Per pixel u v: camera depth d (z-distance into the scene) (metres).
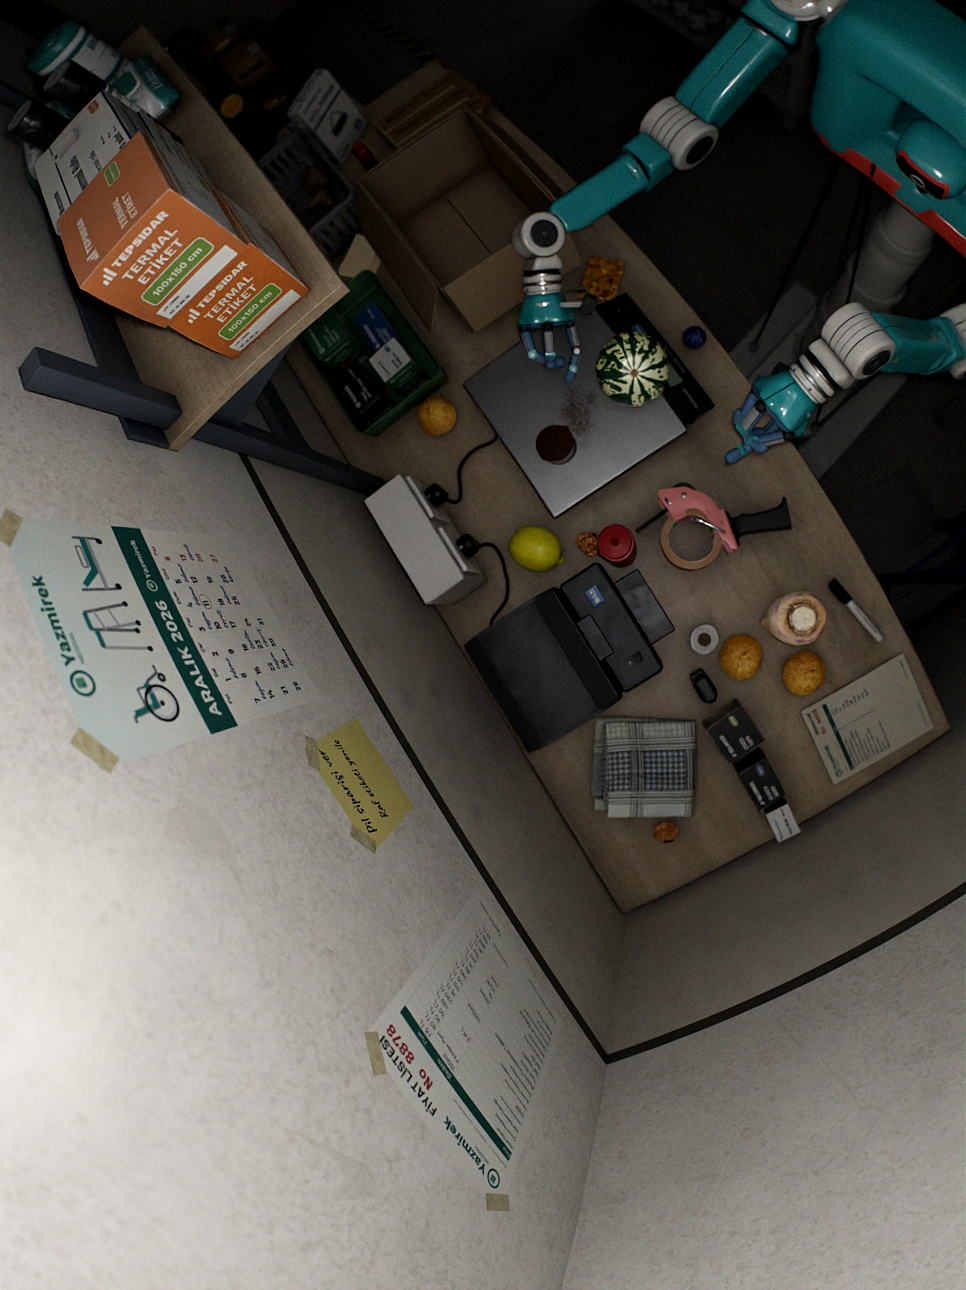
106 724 0.371
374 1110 0.367
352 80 1.924
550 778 1.079
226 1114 0.278
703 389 0.940
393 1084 0.399
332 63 1.942
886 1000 0.490
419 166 0.925
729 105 0.600
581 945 0.842
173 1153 0.235
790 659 0.923
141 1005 0.281
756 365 1.526
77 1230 0.162
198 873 0.374
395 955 0.497
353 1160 0.323
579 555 1.030
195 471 0.646
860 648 0.901
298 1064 0.344
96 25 1.403
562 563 1.009
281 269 0.482
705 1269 0.312
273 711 0.547
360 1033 0.407
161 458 0.596
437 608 1.114
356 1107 0.357
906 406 1.511
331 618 0.751
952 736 0.873
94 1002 0.258
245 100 1.208
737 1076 0.531
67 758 0.330
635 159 0.691
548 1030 0.625
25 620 0.349
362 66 1.905
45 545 0.393
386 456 1.118
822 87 0.511
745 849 0.985
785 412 0.609
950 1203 0.227
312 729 0.588
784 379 0.602
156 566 0.503
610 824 1.054
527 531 0.991
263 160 1.014
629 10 1.555
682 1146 0.476
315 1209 0.274
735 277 1.625
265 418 0.841
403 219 1.048
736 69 0.540
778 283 1.586
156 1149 0.229
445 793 0.756
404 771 0.700
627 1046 0.701
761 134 1.515
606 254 0.960
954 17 0.288
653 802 1.003
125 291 0.396
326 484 0.991
